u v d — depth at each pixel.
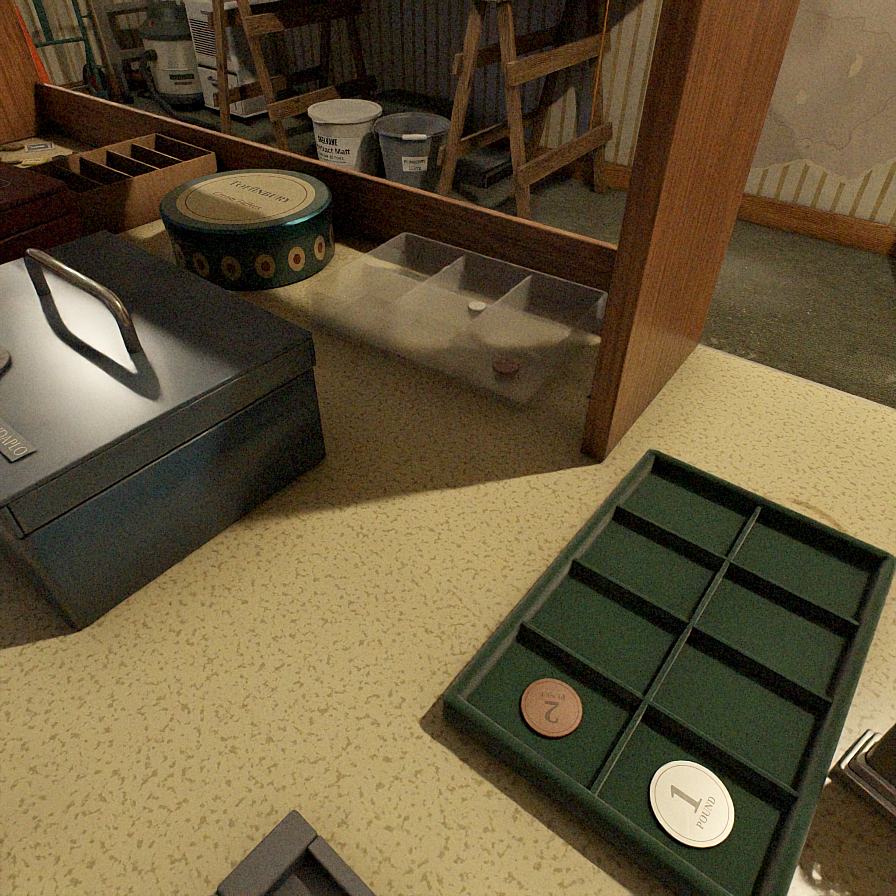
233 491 0.352
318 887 0.231
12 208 0.440
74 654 0.303
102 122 0.793
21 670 0.297
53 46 3.478
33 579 0.305
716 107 0.314
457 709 0.271
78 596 0.301
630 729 0.267
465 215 0.556
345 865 0.227
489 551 0.352
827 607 0.313
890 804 0.254
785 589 0.321
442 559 0.348
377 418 0.435
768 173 2.445
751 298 2.106
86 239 0.429
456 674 0.299
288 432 0.366
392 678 0.297
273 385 0.342
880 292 2.148
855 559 0.343
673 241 0.343
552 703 0.282
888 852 0.247
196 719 0.281
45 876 0.237
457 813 0.255
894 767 0.250
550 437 0.423
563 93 2.730
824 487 0.392
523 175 2.236
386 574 0.340
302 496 0.381
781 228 2.505
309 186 0.597
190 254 0.548
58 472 0.268
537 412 0.442
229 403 0.324
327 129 2.687
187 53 3.385
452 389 0.460
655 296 0.355
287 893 0.229
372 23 3.073
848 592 0.329
